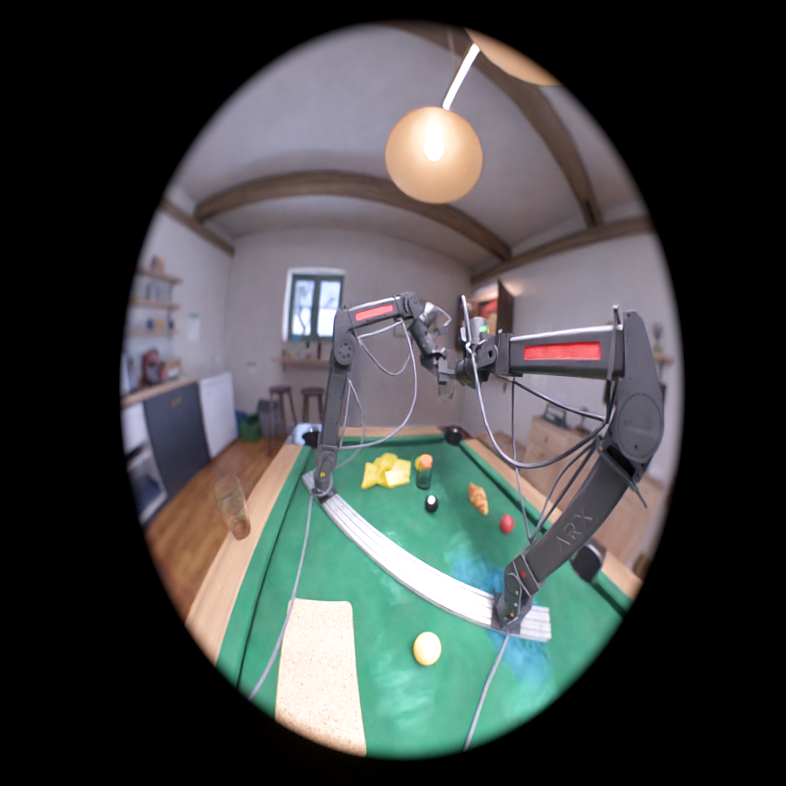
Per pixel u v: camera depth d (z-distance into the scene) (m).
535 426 1.205
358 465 0.636
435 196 0.464
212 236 0.831
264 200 0.910
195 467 0.720
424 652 0.120
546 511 0.352
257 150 0.450
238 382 1.808
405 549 0.340
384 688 0.081
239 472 1.142
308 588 0.202
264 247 1.586
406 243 2.250
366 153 0.866
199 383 0.882
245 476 1.143
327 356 2.237
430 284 2.486
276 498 0.337
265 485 0.355
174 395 0.512
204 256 0.826
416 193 0.461
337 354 0.368
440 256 2.441
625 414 0.054
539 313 1.428
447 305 2.635
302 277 2.023
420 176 0.416
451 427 1.008
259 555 0.187
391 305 0.441
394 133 0.247
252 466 1.310
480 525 0.403
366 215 1.722
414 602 0.223
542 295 1.354
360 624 0.172
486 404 2.416
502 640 0.125
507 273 1.869
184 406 0.644
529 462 1.234
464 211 1.437
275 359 1.751
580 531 0.086
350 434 0.778
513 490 0.476
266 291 1.753
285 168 0.776
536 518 0.343
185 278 0.609
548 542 0.124
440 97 0.380
